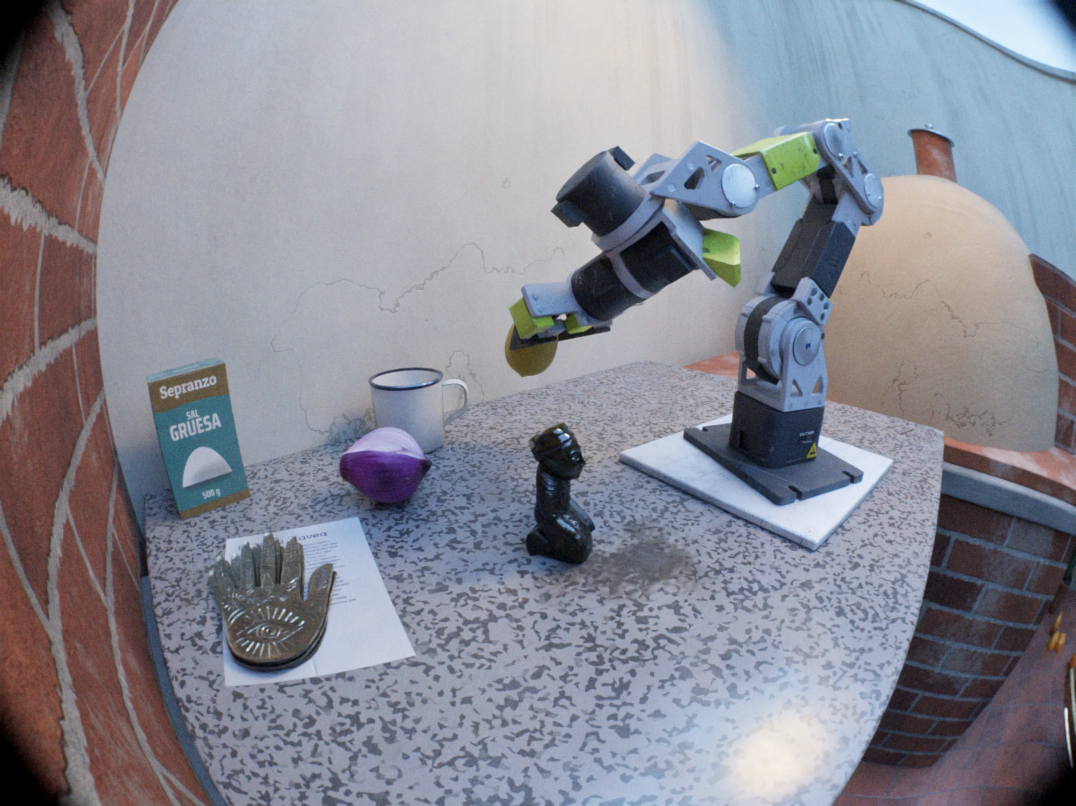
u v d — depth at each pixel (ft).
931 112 3.543
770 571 1.055
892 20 3.131
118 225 1.012
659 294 3.225
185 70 0.961
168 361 1.303
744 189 1.153
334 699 0.681
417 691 0.733
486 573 1.095
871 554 1.052
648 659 0.821
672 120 2.971
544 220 2.389
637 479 1.566
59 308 0.525
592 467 1.657
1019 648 1.170
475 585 1.050
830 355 2.688
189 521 1.168
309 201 1.562
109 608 0.511
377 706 0.684
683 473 1.525
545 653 0.847
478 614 0.955
